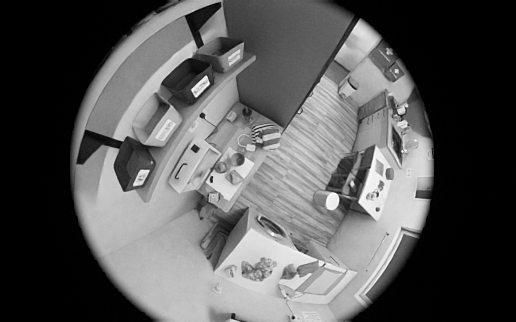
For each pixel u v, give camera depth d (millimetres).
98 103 109
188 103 325
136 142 273
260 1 135
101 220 209
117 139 232
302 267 741
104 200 228
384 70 741
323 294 678
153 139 260
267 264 712
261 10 172
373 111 1318
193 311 304
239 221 1526
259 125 832
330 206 1301
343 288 676
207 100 353
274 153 1765
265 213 1674
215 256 990
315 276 723
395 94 878
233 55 303
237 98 891
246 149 833
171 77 281
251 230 795
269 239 786
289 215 1668
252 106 905
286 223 1655
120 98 173
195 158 582
